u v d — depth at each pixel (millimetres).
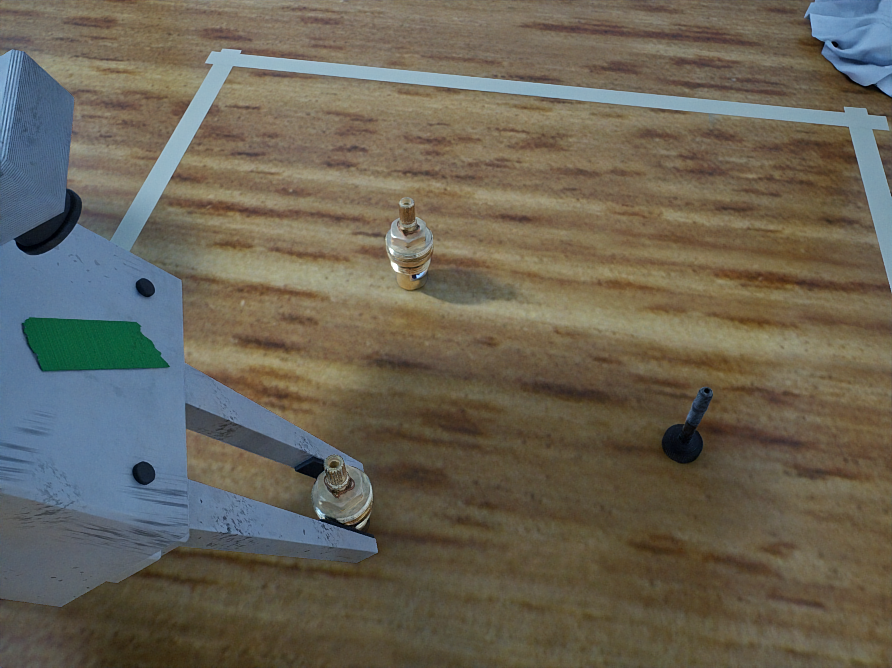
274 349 389
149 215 447
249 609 312
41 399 189
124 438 204
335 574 321
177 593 316
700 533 330
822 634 305
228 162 474
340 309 405
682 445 347
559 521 334
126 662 301
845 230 436
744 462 350
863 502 338
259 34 557
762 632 305
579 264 422
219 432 281
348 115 501
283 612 311
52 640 306
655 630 306
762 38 549
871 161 470
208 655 302
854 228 437
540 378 378
